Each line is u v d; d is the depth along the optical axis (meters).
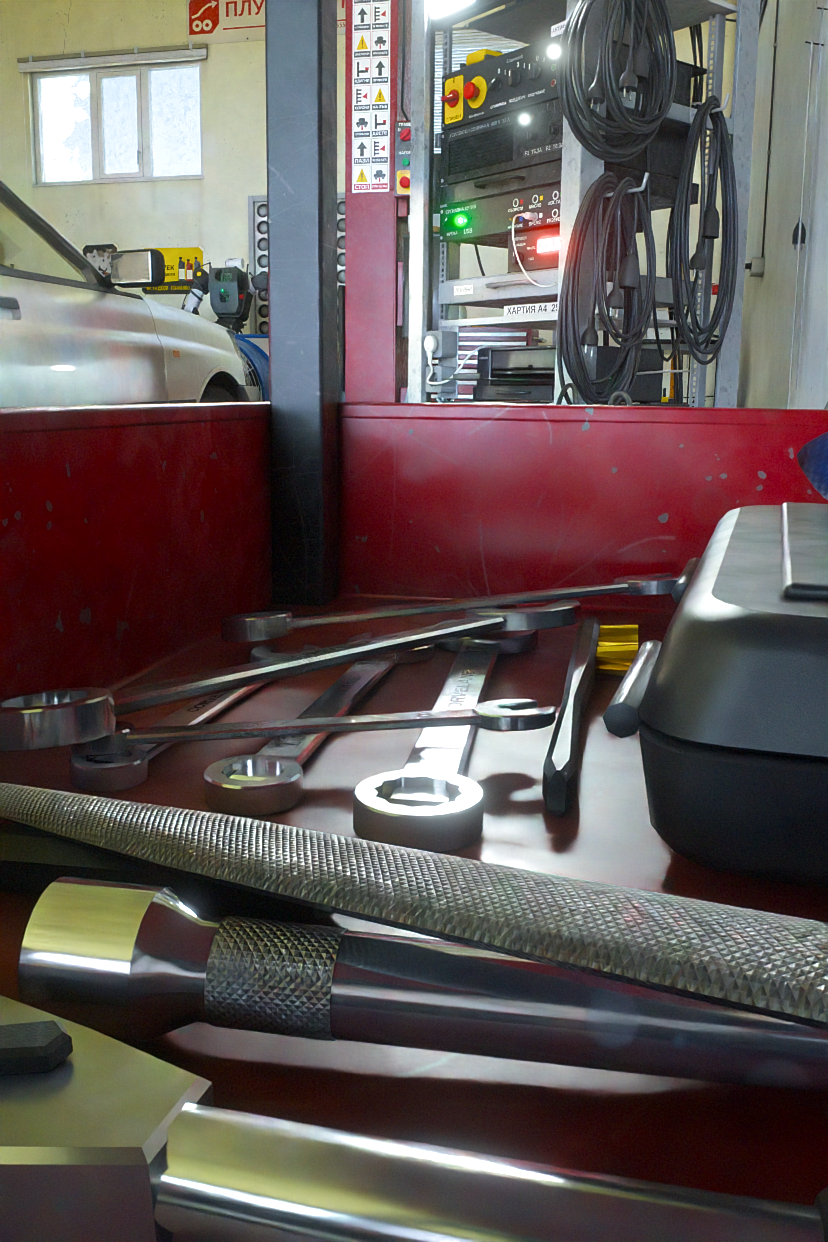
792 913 0.198
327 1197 0.105
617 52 2.221
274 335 0.460
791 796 0.192
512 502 0.477
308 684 0.351
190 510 0.396
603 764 0.278
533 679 0.360
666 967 0.117
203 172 8.043
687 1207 0.099
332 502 0.484
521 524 0.478
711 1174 0.130
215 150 7.989
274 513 0.476
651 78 2.257
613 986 0.143
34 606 0.297
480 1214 0.101
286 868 0.156
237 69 7.833
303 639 0.415
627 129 2.171
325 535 0.477
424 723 0.271
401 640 0.342
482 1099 0.145
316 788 0.259
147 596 0.365
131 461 0.348
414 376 2.794
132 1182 0.109
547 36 2.705
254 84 7.827
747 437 0.450
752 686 0.192
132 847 0.176
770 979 0.110
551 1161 0.133
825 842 0.192
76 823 0.190
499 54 2.564
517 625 0.382
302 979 0.147
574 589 0.416
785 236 3.631
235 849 0.165
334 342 0.474
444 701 0.313
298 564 0.479
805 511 0.347
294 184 0.446
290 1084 0.147
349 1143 0.110
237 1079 0.148
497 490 0.478
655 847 0.227
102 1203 0.109
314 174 0.443
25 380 2.899
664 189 2.537
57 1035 0.123
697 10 2.497
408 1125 0.139
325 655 0.317
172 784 0.261
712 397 7.553
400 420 0.481
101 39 8.012
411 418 0.480
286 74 0.437
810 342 2.914
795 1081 0.139
